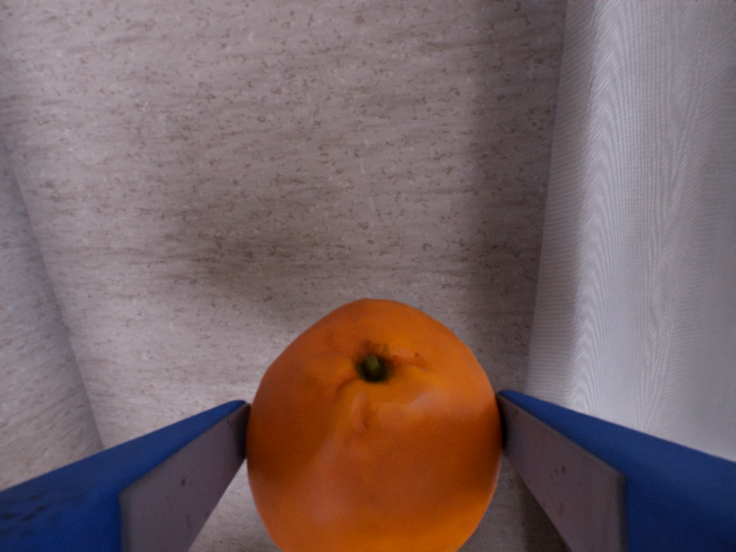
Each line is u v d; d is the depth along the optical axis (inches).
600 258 5.76
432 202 8.58
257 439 3.01
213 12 8.27
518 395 3.50
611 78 5.10
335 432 2.56
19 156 10.23
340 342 3.08
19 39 9.29
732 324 5.76
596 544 2.05
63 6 8.85
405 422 2.62
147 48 8.75
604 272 5.83
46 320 11.15
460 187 8.38
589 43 5.04
